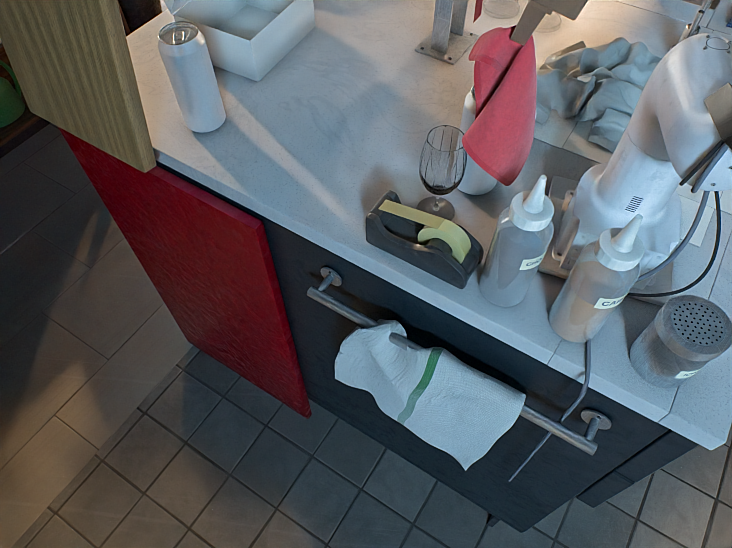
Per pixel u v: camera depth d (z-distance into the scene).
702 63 0.494
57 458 1.464
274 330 1.113
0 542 1.351
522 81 0.552
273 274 0.936
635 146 0.587
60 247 1.859
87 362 1.619
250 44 0.885
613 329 0.671
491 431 0.778
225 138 0.866
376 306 0.833
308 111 0.900
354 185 0.807
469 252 0.711
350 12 1.061
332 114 0.895
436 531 1.358
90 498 1.407
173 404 1.546
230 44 0.907
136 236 1.172
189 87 0.792
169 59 0.757
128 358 1.626
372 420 1.270
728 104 0.446
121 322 1.694
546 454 0.878
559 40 1.005
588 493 0.914
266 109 0.904
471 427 0.810
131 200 1.026
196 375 1.595
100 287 1.767
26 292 1.759
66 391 1.569
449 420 0.826
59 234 1.891
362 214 0.776
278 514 1.383
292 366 1.227
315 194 0.798
